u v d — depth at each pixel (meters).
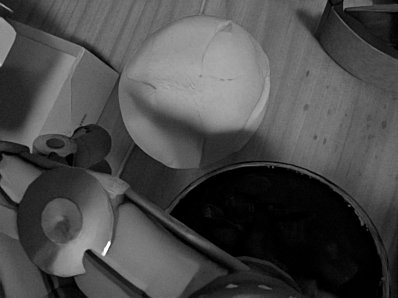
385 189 0.214
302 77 0.259
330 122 0.242
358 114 0.235
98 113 0.318
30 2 0.404
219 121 0.195
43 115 0.346
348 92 0.242
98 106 0.313
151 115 0.203
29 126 0.349
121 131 0.310
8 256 0.069
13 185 0.062
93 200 0.053
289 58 0.267
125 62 0.328
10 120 0.362
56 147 0.113
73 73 0.262
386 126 0.225
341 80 0.246
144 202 0.059
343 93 0.243
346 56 0.227
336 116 0.241
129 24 0.338
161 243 0.051
